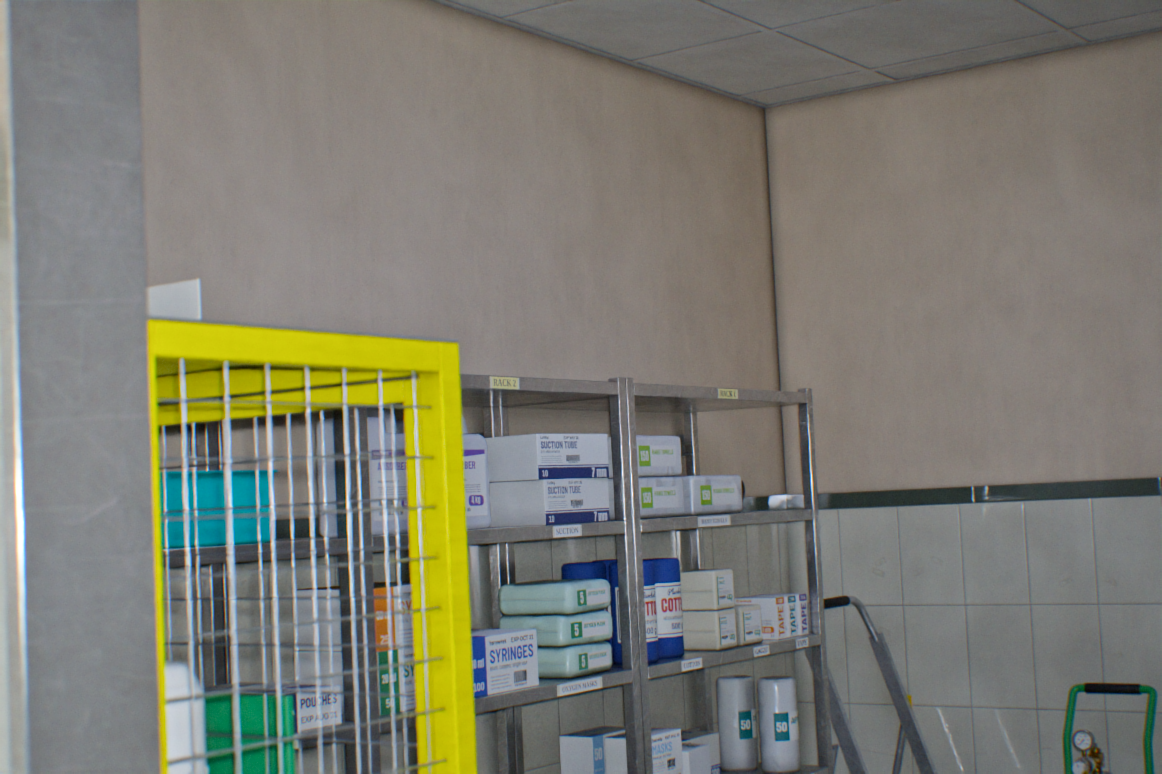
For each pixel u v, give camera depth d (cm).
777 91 535.4
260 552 188.6
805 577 542.5
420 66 416.7
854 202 537.0
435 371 172.5
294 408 184.9
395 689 331.7
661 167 503.0
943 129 520.5
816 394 542.7
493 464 383.3
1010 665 503.1
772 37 472.1
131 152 137.3
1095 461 490.9
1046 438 499.4
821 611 471.8
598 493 393.4
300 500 372.1
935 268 520.7
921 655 519.2
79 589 129.8
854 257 536.4
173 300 200.2
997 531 506.5
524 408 435.4
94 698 130.2
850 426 535.6
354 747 319.6
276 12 377.8
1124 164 488.5
